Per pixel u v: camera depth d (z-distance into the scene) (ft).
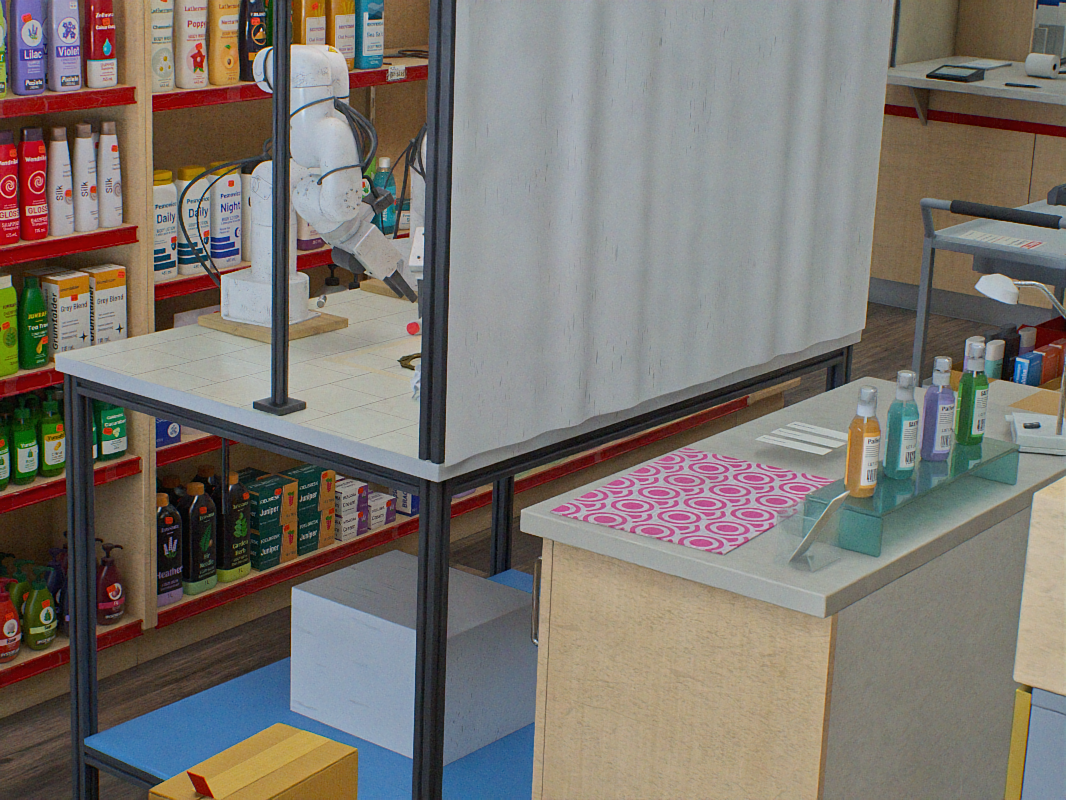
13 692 14.214
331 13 15.361
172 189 14.389
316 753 9.112
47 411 14.361
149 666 15.098
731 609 9.078
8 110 13.073
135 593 14.875
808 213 12.129
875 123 12.566
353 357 11.823
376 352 11.949
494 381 10.158
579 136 10.259
